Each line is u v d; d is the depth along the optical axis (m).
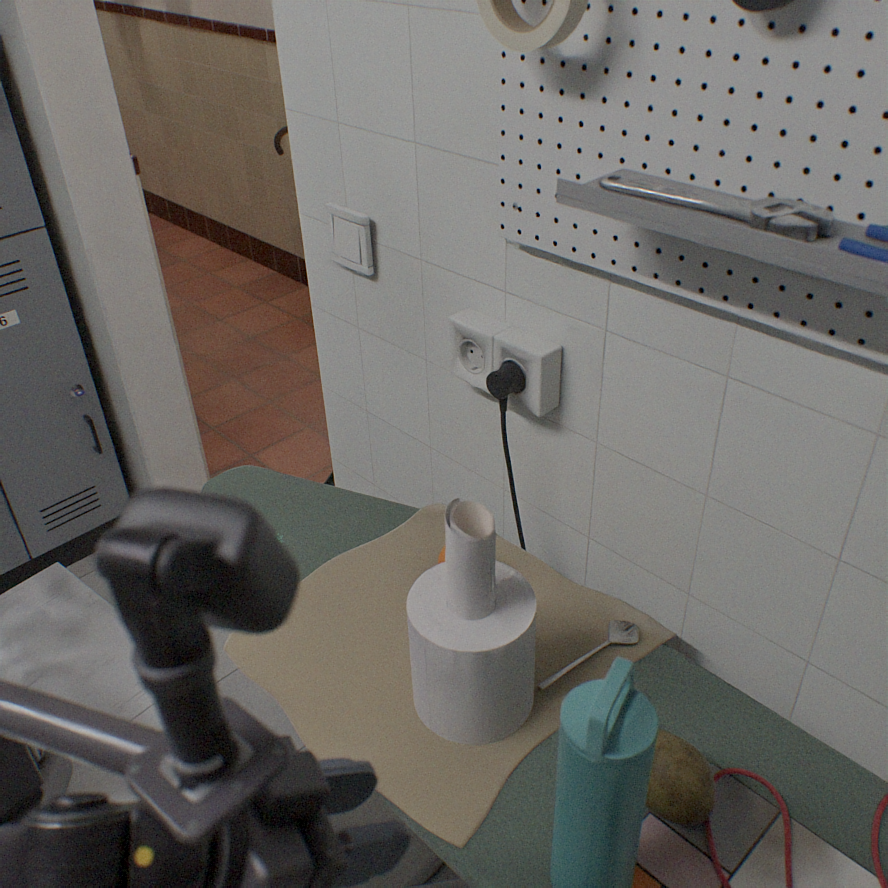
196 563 0.350
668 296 0.869
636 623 1.018
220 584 0.367
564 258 0.948
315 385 3.237
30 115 1.898
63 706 0.447
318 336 1.401
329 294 1.324
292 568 0.408
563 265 0.953
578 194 0.743
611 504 1.061
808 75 0.659
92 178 1.949
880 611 0.844
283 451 2.885
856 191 0.669
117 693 1.013
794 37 0.655
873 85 0.629
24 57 1.787
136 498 0.379
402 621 1.036
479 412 1.176
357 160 1.137
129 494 2.604
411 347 1.227
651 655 0.981
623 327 0.928
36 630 1.100
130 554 0.331
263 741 0.425
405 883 1.642
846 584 0.860
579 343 0.985
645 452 0.983
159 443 2.358
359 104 1.087
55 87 1.820
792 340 0.789
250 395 3.192
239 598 0.373
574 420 1.046
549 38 0.739
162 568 0.330
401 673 0.970
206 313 3.779
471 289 1.081
